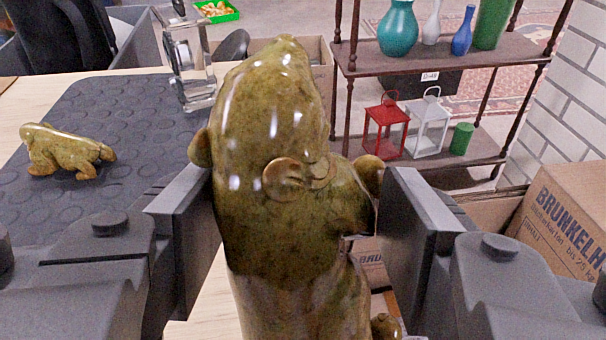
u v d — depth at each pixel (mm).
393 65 1165
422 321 66
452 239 62
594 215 554
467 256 52
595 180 613
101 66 1223
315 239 76
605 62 915
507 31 1360
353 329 83
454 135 1459
